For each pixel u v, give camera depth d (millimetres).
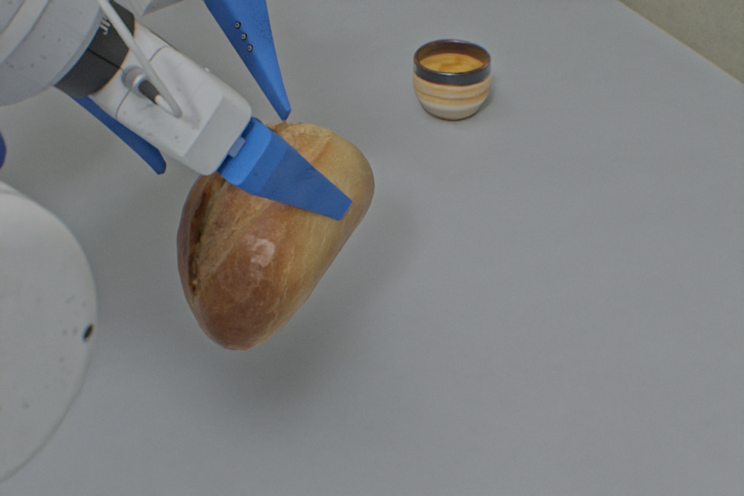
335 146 640
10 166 995
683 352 787
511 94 1081
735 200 936
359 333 809
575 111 1055
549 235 899
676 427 729
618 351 789
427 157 993
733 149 1000
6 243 305
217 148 516
